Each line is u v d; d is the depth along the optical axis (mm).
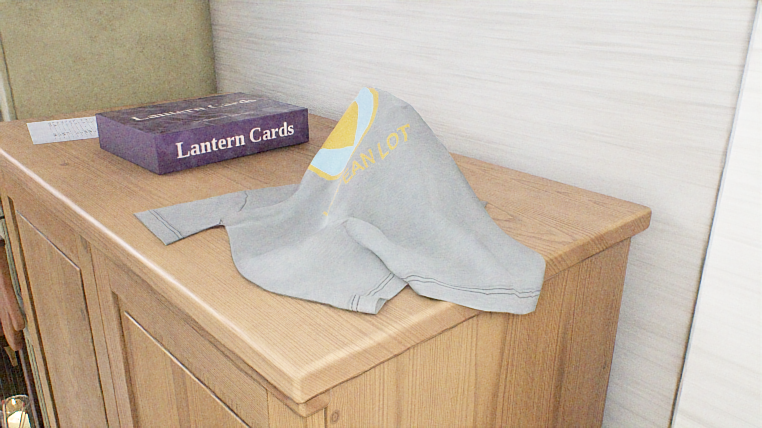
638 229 777
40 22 1303
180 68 1522
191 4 1497
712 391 594
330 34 1225
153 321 732
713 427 602
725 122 740
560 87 887
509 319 680
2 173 1136
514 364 713
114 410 954
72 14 1337
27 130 1124
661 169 809
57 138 1072
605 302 823
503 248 666
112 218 744
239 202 788
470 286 587
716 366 585
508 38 931
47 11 1306
